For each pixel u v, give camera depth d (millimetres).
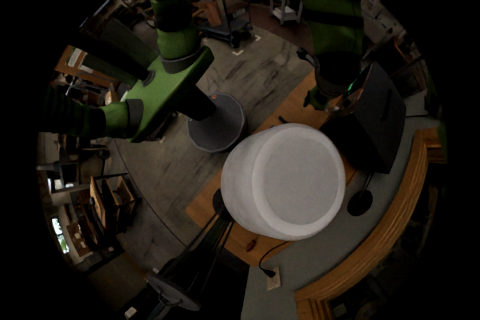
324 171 114
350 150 341
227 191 166
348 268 148
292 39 1233
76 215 1056
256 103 1352
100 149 1559
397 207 126
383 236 123
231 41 1194
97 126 220
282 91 1302
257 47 1322
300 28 1191
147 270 1889
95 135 225
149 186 1624
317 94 244
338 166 116
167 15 140
